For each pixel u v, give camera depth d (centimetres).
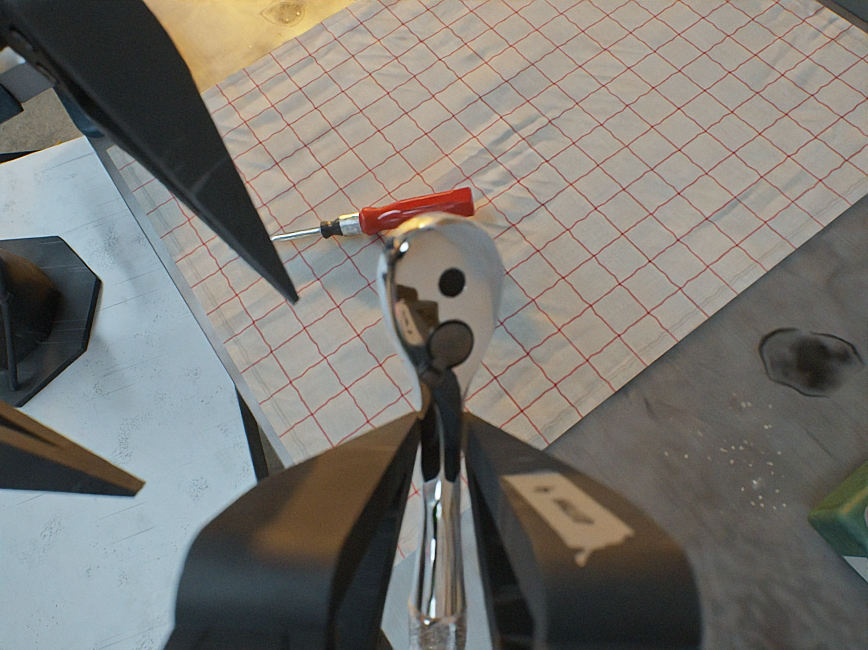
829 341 42.1
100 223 65.1
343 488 8.7
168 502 52.5
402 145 52.3
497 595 10.2
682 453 40.1
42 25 9.7
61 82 12.5
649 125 50.6
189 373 57.1
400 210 46.4
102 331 59.9
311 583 6.6
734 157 48.5
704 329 43.3
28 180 68.5
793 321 42.9
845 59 51.2
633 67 53.2
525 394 42.6
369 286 47.2
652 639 6.6
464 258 11.6
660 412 41.3
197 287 48.8
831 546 36.5
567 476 9.5
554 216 48.0
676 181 48.2
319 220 50.1
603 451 40.7
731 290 44.1
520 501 8.4
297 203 51.0
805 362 41.6
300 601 6.6
